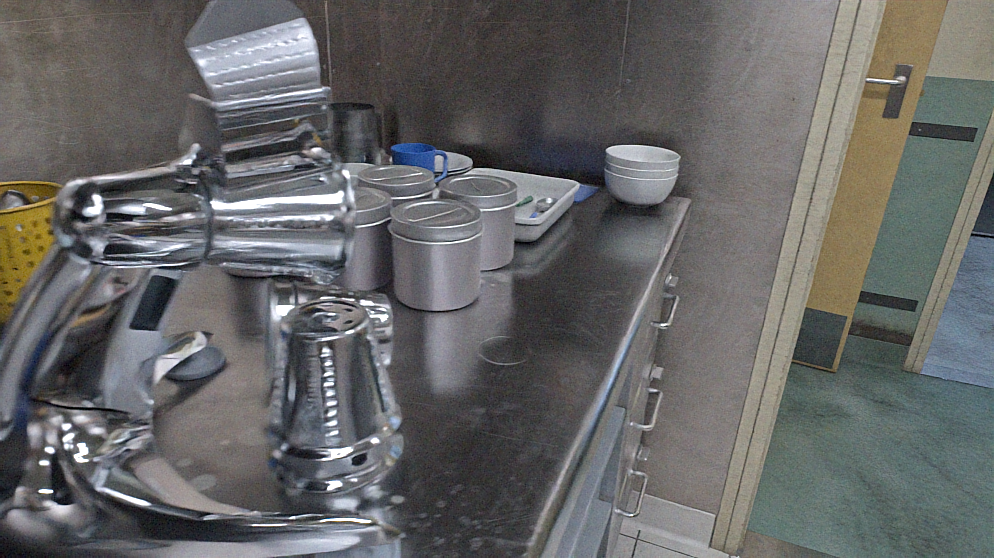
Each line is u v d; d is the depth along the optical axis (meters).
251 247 0.425
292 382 0.456
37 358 0.388
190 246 0.399
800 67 1.117
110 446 0.403
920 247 2.213
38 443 0.384
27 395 0.386
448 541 0.438
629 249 0.969
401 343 0.681
